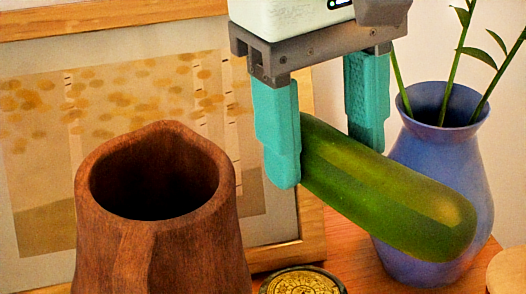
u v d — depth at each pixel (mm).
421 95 800
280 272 822
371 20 488
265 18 537
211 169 688
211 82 797
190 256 639
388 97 615
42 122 765
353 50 573
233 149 814
